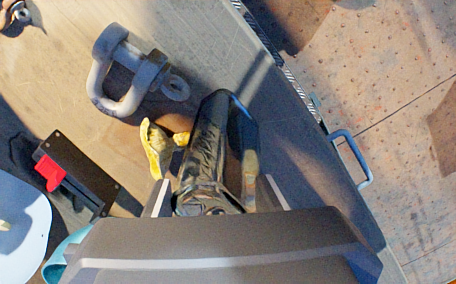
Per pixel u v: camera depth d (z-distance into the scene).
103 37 0.201
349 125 1.246
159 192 0.141
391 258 0.411
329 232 0.087
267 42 0.867
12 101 0.275
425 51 1.019
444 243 1.773
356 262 0.083
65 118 0.286
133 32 0.233
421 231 1.678
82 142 0.303
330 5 0.961
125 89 0.264
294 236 0.087
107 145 0.304
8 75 0.257
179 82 0.245
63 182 0.285
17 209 0.334
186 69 0.251
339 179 0.316
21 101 0.275
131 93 0.241
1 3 0.212
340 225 0.090
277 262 0.079
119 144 0.302
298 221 0.094
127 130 0.291
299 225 0.092
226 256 0.079
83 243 0.088
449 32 0.958
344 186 0.322
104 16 0.224
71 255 0.092
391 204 1.527
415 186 1.440
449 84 1.089
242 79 0.255
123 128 0.290
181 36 0.234
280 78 0.253
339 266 0.076
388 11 0.948
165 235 0.088
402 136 1.261
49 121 0.289
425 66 1.057
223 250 0.081
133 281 0.071
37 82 0.262
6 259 0.295
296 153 0.298
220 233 0.089
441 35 0.971
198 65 0.249
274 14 0.997
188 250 0.081
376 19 0.972
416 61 1.049
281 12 0.991
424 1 0.905
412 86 1.115
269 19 1.009
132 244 0.083
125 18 0.226
